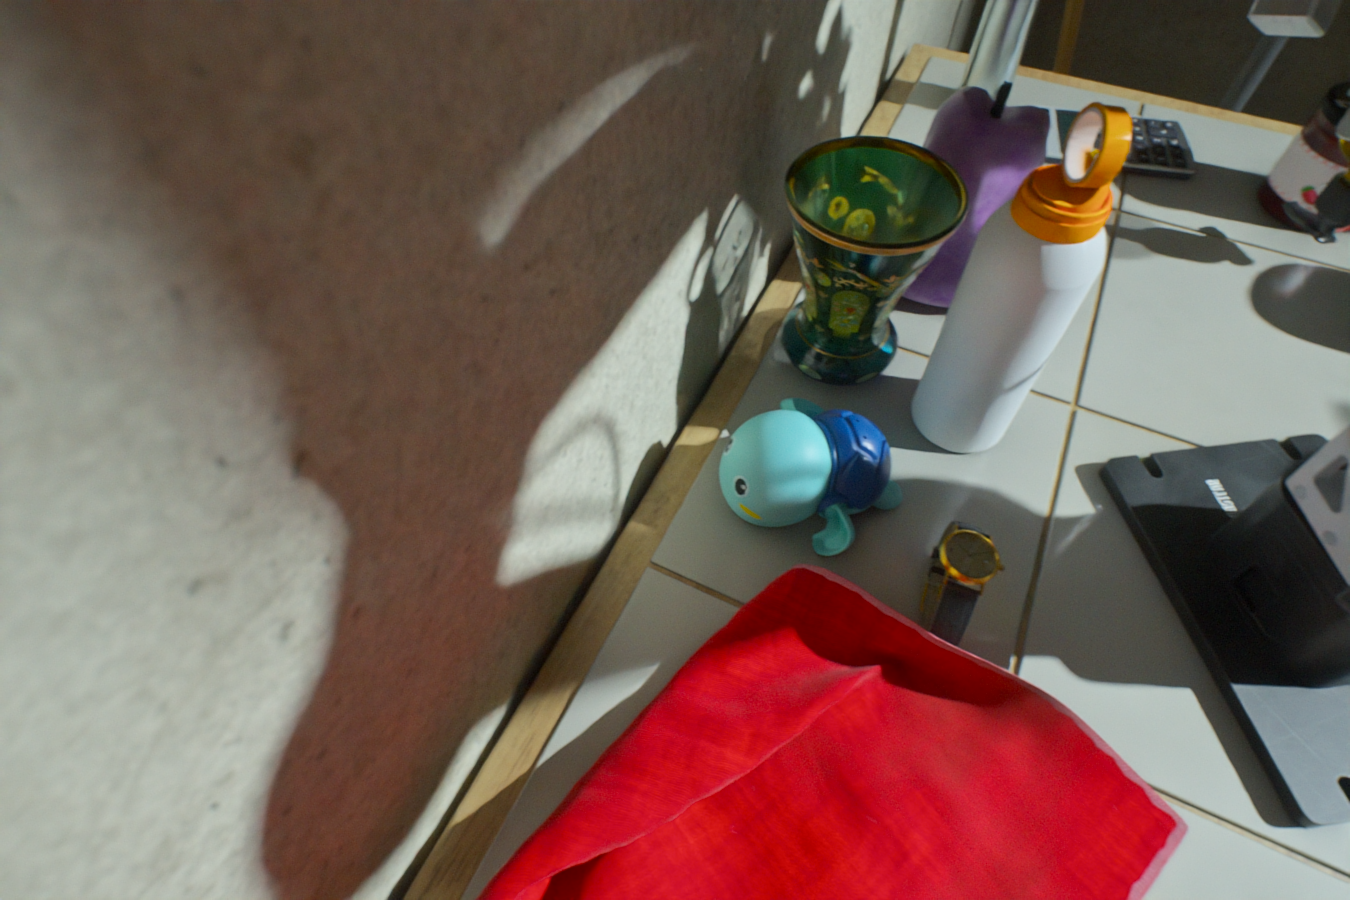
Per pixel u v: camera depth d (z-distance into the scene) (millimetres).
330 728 217
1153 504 390
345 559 195
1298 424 431
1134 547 386
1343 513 301
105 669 140
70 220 107
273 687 187
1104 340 471
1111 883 298
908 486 409
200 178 123
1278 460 405
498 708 337
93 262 112
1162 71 1296
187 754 167
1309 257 514
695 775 301
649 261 311
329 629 199
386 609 222
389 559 213
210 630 160
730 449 378
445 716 288
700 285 386
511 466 263
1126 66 1315
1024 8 549
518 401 250
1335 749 318
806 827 307
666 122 278
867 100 617
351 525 192
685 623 364
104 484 126
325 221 149
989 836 307
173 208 120
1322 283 499
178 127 116
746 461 365
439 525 232
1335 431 428
